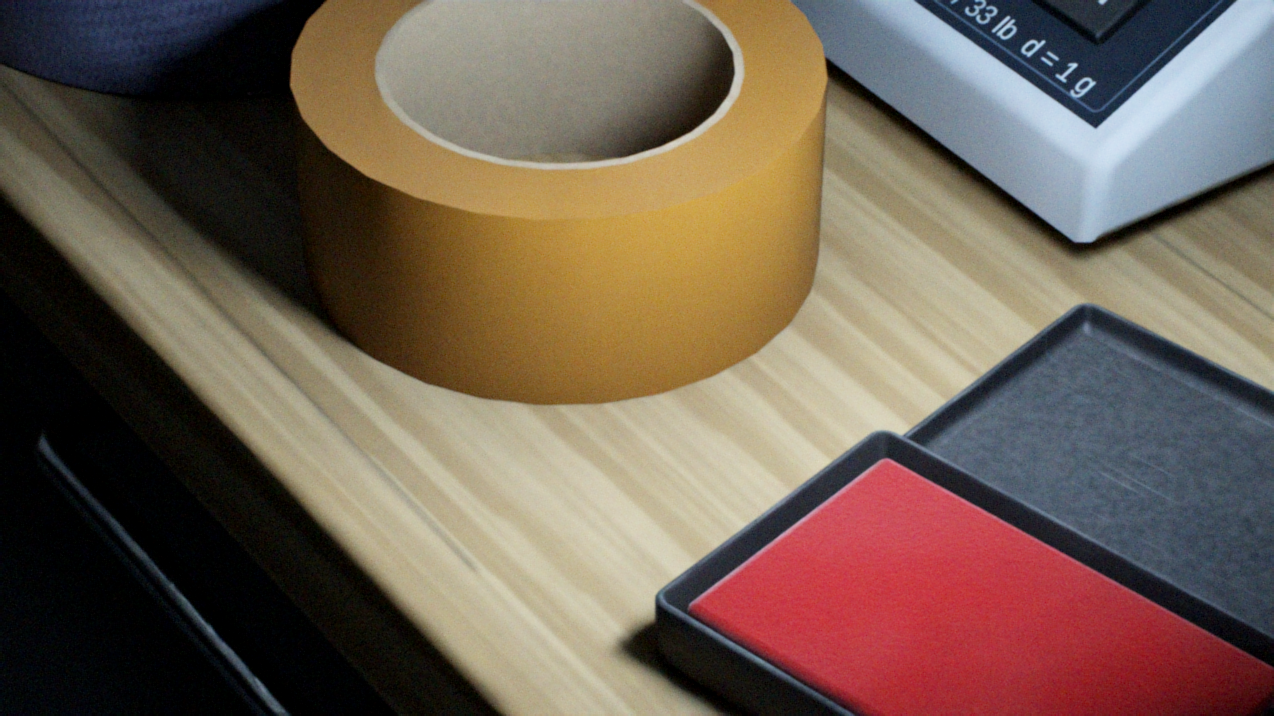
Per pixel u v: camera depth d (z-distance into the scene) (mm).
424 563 651
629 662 630
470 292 674
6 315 941
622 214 661
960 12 739
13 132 763
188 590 790
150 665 971
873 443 660
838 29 767
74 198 744
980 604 625
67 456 828
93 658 972
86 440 924
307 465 673
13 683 963
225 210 742
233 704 959
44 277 743
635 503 667
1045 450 679
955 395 683
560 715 619
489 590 645
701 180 672
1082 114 711
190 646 977
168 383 702
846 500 647
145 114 771
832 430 687
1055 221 724
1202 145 721
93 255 727
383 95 692
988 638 617
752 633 617
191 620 784
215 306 714
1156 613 624
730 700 619
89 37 766
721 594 625
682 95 740
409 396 692
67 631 981
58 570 1002
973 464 674
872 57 760
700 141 682
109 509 812
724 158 678
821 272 730
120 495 1030
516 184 669
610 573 650
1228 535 659
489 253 667
